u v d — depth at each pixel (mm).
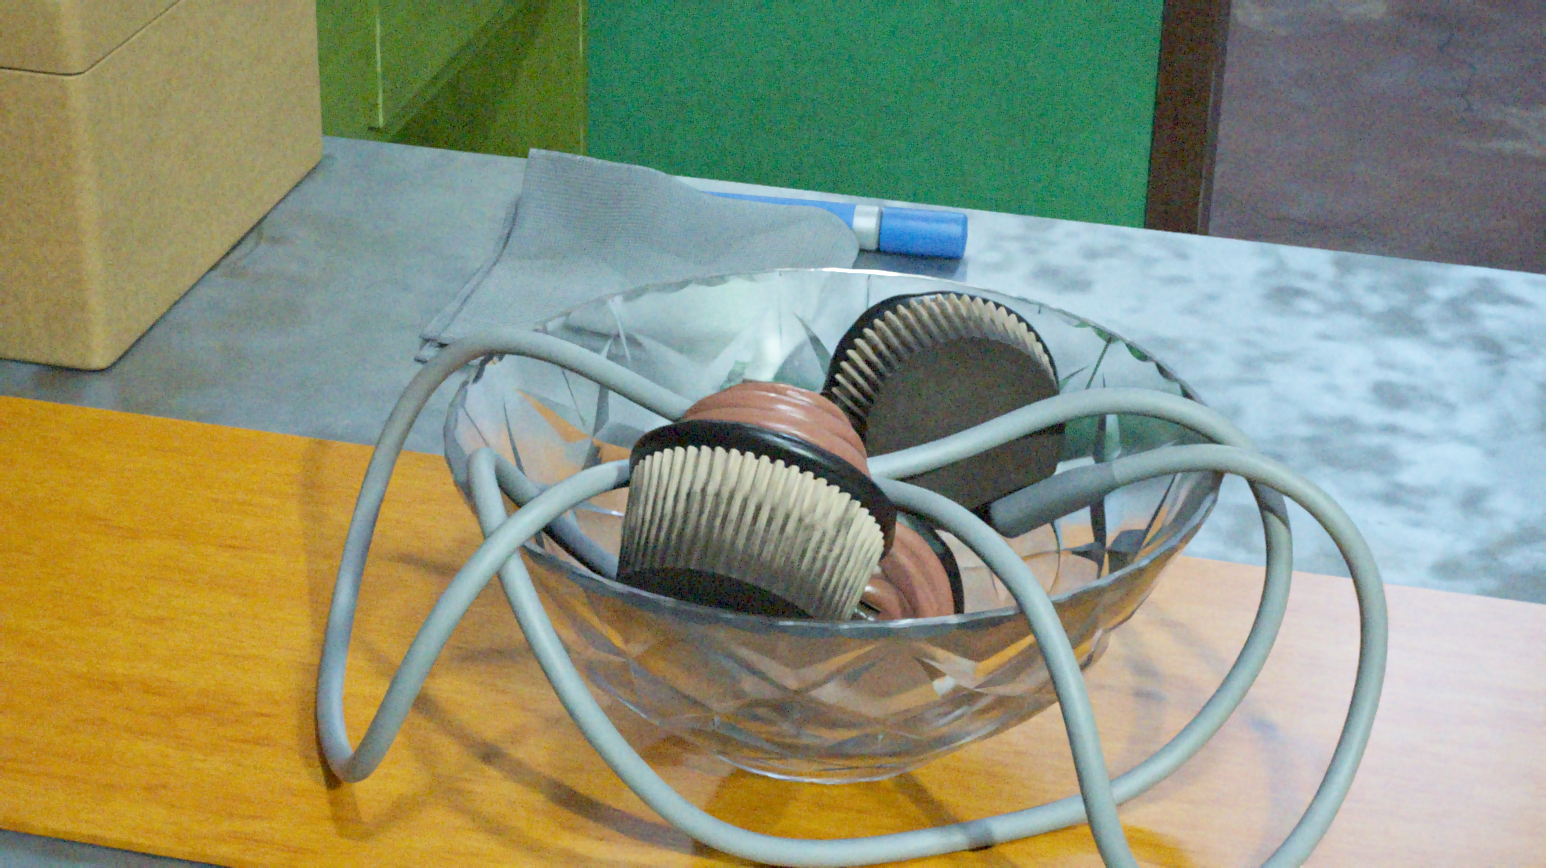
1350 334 1011
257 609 821
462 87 2169
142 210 969
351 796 740
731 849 702
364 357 975
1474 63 3693
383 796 741
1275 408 959
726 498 662
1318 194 3290
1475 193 3305
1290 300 1036
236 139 1040
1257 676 742
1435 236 3191
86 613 817
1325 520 722
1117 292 1038
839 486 668
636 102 2220
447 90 2173
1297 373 983
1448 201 3282
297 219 1078
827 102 2184
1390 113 3526
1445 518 894
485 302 1002
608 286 1018
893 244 1057
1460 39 3774
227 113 1029
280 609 821
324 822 730
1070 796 748
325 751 747
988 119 2160
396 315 1006
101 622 813
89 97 920
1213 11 2078
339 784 745
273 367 967
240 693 782
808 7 2154
